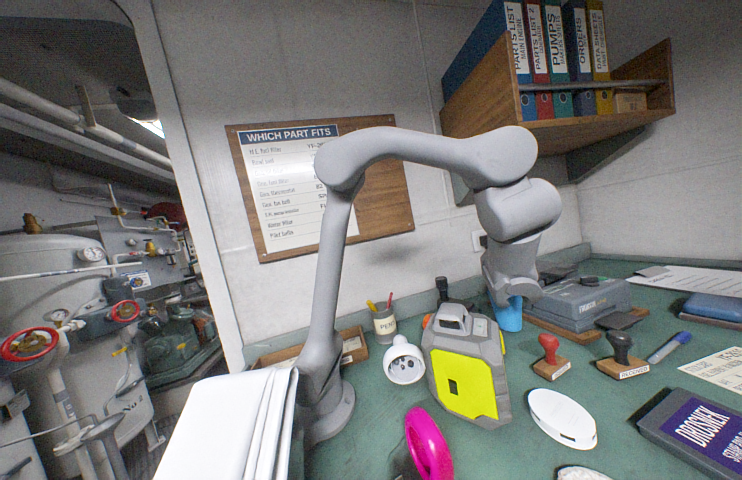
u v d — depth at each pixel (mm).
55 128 1023
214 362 1692
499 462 215
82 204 1436
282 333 530
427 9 602
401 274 608
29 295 899
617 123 483
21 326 881
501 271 292
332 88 541
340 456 254
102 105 967
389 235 594
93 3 448
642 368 275
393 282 602
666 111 496
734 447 181
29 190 1193
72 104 933
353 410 315
